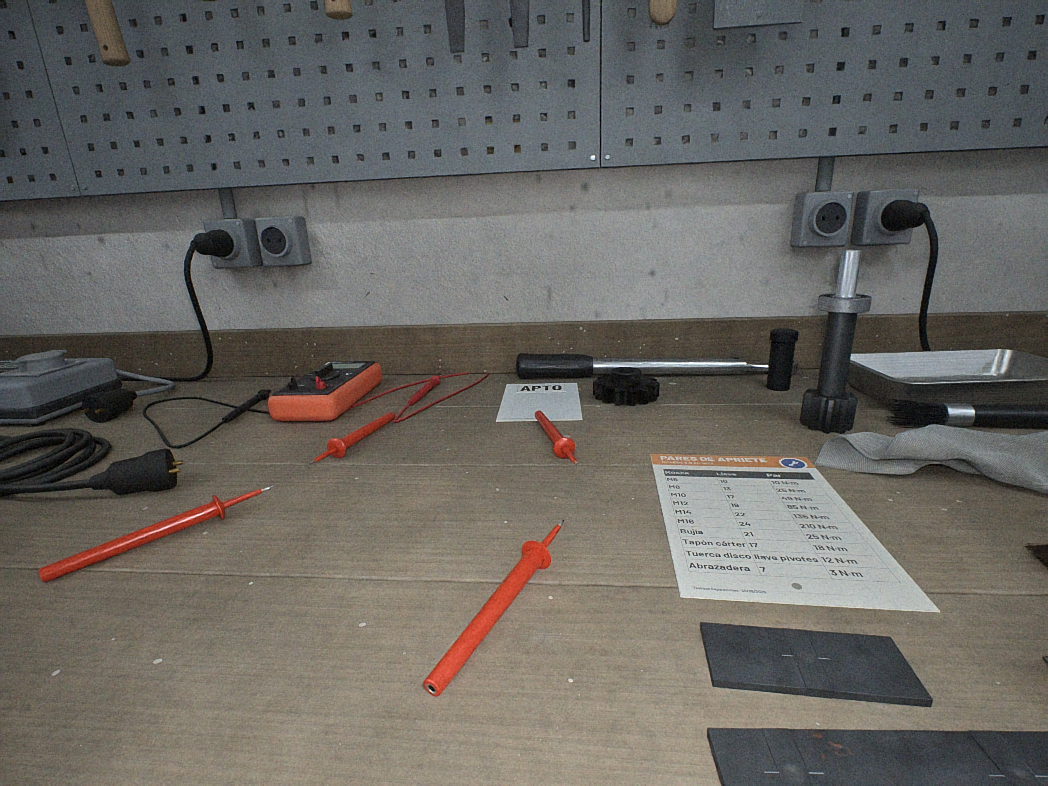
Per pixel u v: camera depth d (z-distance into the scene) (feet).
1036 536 1.188
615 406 2.154
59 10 2.322
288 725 0.806
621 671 0.879
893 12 2.052
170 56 2.342
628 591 1.070
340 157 2.416
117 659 0.946
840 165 2.376
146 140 2.469
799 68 2.141
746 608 1.009
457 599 1.068
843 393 1.789
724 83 2.183
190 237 2.757
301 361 2.785
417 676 0.886
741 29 2.117
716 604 1.023
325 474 1.651
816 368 2.551
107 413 2.198
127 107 2.429
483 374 2.706
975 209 2.382
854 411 1.788
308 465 1.720
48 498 1.565
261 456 1.806
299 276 2.771
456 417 2.104
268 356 2.793
